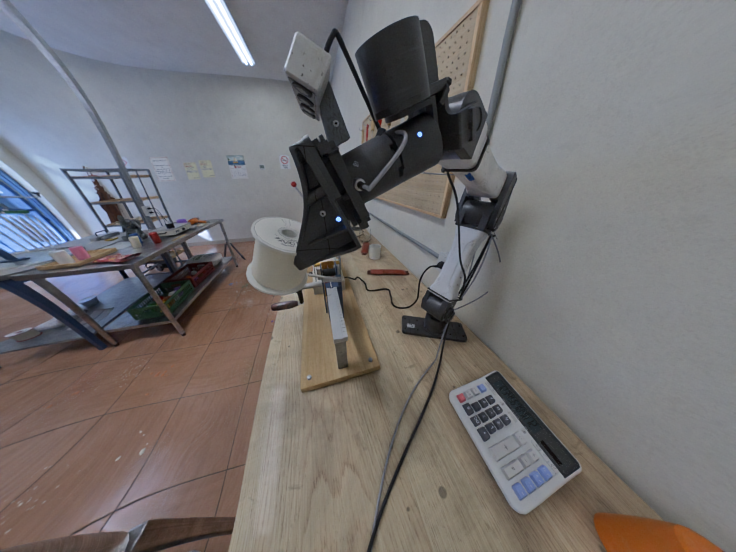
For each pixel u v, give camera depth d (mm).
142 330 1368
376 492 218
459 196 514
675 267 177
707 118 153
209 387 1028
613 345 234
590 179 242
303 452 255
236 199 3147
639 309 207
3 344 1004
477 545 175
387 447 266
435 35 487
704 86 153
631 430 217
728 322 155
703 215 159
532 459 229
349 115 1694
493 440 260
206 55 1842
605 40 199
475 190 315
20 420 793
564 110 255
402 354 430
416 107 139
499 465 232
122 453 700
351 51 1364
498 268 422
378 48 106
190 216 3002
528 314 362
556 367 314
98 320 1221
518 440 251
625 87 191
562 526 185
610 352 238
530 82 291
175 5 1249
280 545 172
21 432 756
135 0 1224
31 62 1713
